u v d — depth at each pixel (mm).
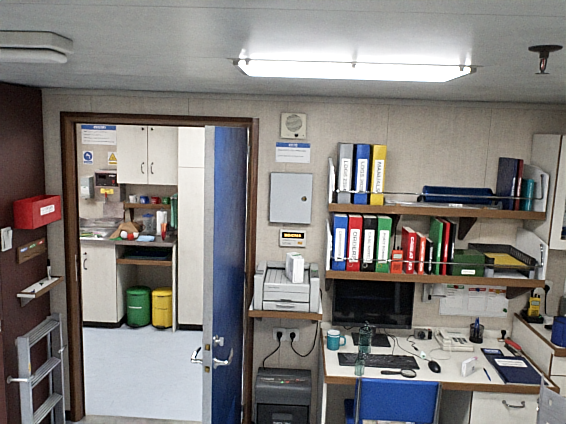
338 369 2518
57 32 1102
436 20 864
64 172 2951
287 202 2858
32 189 2821
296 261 2594
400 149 2854
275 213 2871
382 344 2807
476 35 980
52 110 2912
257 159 2886
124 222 5032
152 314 4761
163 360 4088
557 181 2525
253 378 3112
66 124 2906
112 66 1718
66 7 860
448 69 1415
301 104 2841
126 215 5062
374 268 2659
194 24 969
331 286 2997
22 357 2661
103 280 4576
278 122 2862
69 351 3126
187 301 4627
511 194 2607
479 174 2855
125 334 4569
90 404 3407
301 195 2848
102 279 4575
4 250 2553
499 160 2784
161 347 4327
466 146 2834
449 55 1237
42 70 1927
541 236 2662
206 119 2865
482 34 968
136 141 4618
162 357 4140
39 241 2898
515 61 1295
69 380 3157
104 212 5053
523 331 2826
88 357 4093
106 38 1160
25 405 2704
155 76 2019
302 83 2107
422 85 2014
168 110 2881
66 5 845
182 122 2877
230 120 2859
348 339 2887
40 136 2885
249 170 2913
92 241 4495
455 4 754
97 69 1829
